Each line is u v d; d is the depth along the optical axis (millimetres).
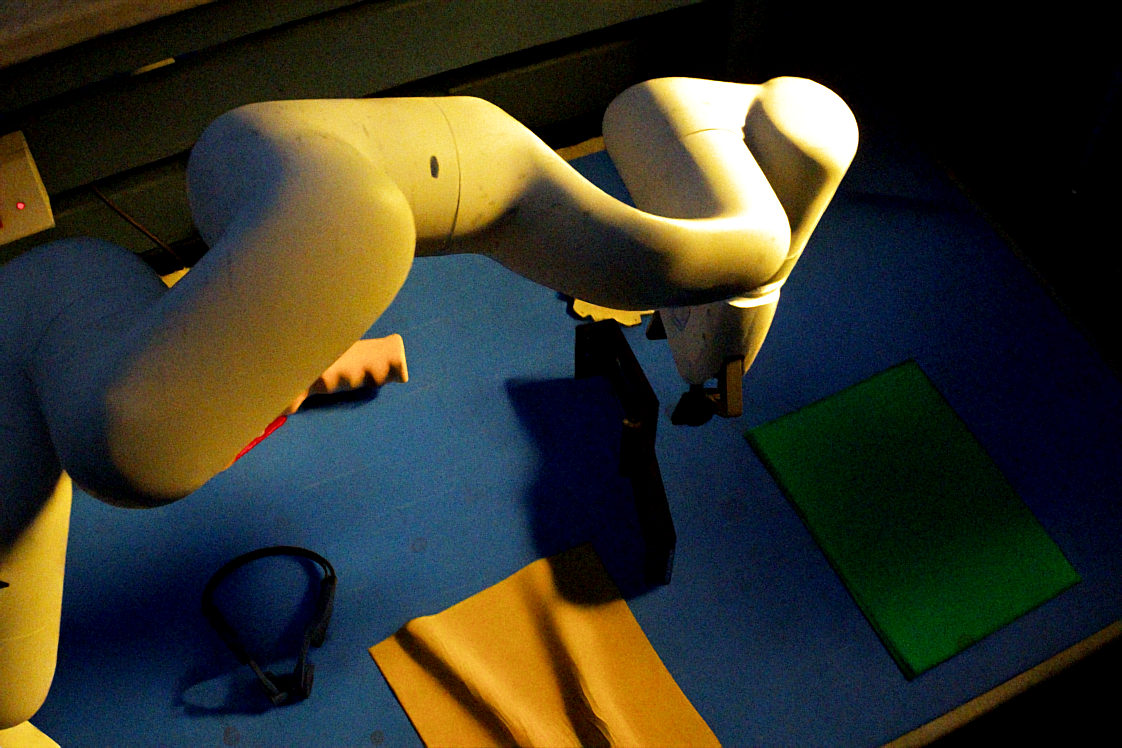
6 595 596
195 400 531
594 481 1143
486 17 1197
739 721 1002
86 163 1123
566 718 1005
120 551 1098
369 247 545
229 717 1004
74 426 517
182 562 1092
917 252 1310
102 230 1298
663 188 711
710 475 1146
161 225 1330
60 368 534
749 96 747
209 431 542
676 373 1215
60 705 1007
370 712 1009
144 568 1088
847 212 1345
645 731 998
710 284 698
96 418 515
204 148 587
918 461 1147
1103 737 1586
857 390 1197
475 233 649
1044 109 2602
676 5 1286
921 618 1051
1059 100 2845
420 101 638
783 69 2385
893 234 1326
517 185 642
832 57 2410
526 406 1193
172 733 994
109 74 694
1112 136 2774
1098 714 1780
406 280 1288
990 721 1102
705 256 675
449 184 624
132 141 1128
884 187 1369
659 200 714
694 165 704
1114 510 1116
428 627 1041
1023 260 1307
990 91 2599
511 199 644
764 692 1017
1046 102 2588
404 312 1263
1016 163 2710
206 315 521
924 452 1152
